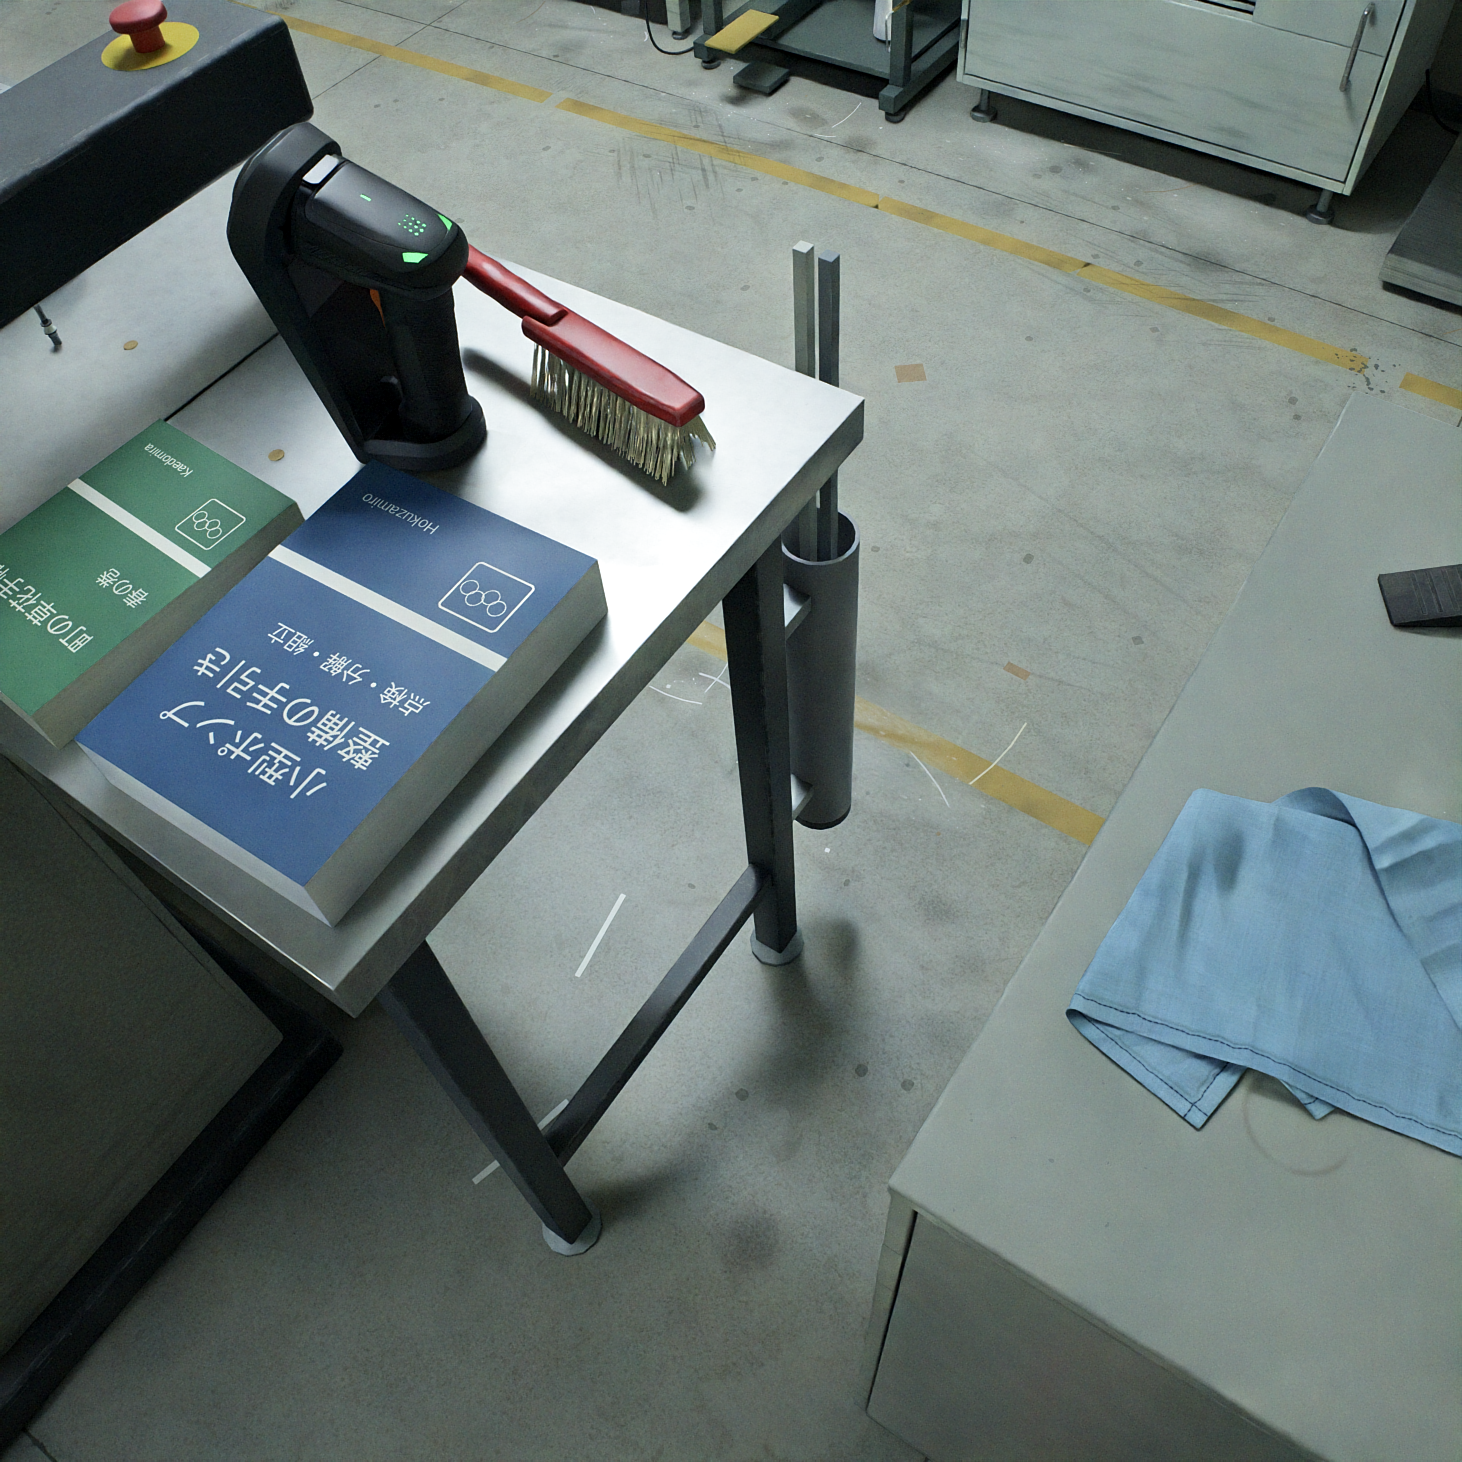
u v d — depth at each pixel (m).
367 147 2.819
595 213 2.605
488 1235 1.439
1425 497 0.828
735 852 1.712
